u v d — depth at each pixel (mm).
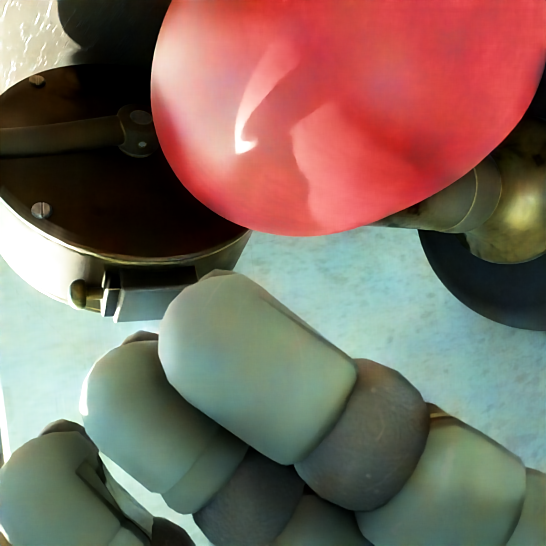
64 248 98
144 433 51
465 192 149
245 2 62
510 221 159
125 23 119
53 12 110
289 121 64
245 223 93
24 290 205
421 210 147
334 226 84
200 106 74
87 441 62
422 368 329
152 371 53
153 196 110
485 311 183
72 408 212
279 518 51
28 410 203
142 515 60
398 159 64
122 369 53
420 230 212
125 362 54
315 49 58
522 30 65
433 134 61
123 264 100
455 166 68
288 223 85
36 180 104
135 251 99
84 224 100
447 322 344
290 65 60
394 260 320
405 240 326
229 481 52
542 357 405
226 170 78
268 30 61
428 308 335
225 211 91
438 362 337
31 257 106
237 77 66
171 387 52
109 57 138
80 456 57
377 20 56
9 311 201
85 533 53
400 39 57
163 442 51
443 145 63
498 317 179
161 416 51
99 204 105
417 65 58
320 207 76
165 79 81
